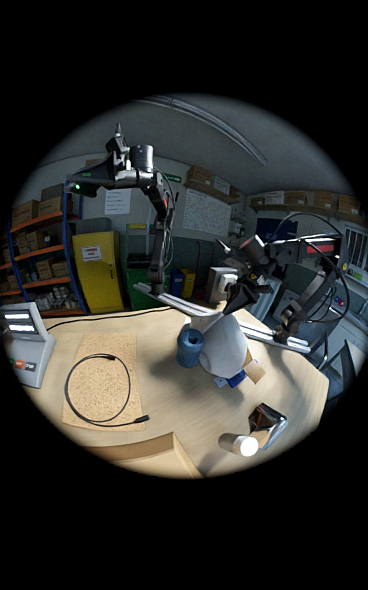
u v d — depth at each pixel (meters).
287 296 1.467
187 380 0.205
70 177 0.051
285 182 0.902
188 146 0.772
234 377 0.188
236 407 0.134
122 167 0.090
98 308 1.342
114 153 0.065
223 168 1.206
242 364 0.188
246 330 0.357
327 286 0.160
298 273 1.353
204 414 0.127
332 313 0.561
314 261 1.035
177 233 1.846
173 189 1.423
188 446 0.059
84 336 0.241
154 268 0.488
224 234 2.289
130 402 0.128
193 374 0.222
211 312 0.304
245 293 0.226
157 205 0.349
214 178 1.336
